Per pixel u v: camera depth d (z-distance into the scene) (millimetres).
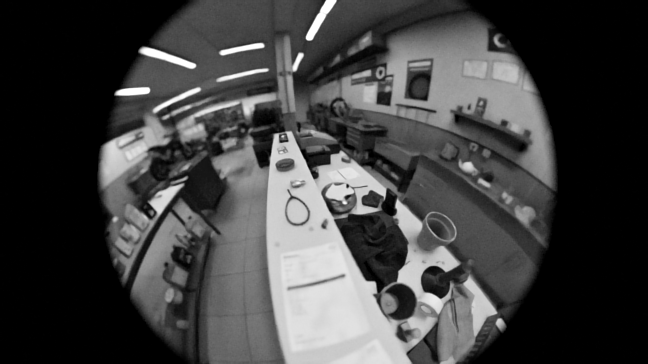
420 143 1765
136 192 1360
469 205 836
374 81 2234
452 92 988
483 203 691
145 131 1647
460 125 1060
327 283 214
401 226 511
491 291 463
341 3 902
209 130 5727
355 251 418
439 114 1291
